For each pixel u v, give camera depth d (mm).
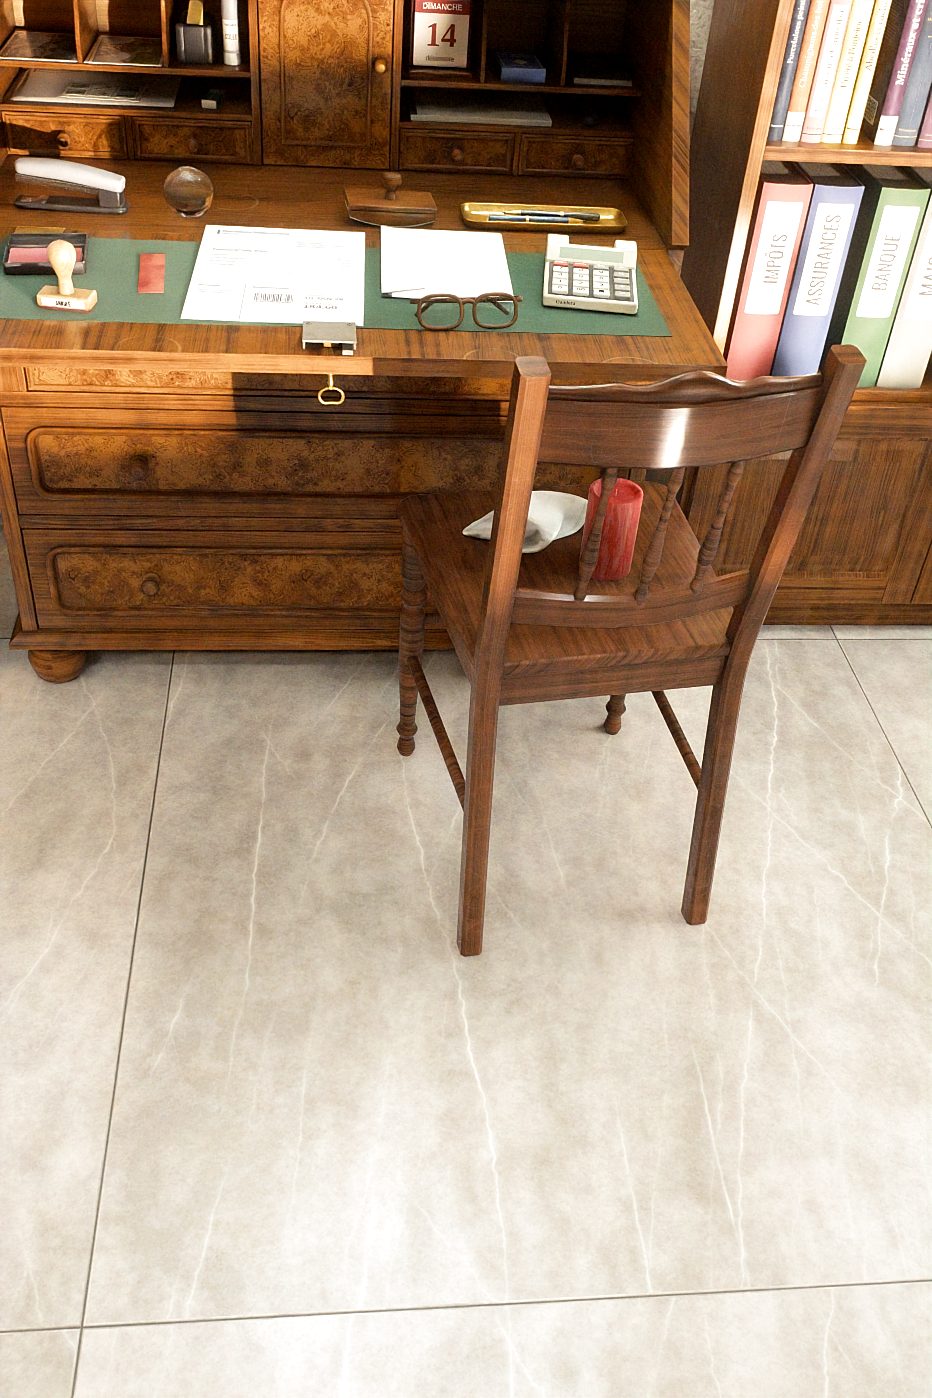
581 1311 1419
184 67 1856
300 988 1726
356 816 1980
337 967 1757
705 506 2221
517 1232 1484
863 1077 1677
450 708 2191
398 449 1949
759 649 2379
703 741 2169
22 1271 1412
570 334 1552
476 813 1658
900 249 1998
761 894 1912
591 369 1503
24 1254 1426
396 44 1853
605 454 1314
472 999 1731
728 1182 1550
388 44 1852
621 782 2078
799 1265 1476
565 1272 1452
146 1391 1326
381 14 1827
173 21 1921
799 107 1865
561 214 1831
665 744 2157
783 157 1882
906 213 1962
